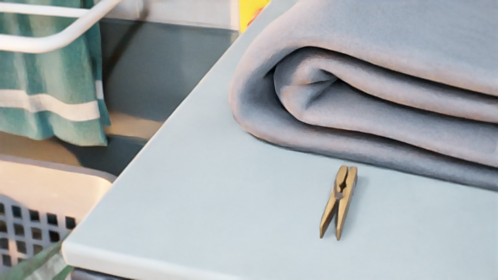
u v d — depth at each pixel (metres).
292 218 0.578
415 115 0.604
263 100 0.660
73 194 1.355
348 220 0.573
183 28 1.353
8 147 1.619
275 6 0.883
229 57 0.788
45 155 1.595
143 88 1.437
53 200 1.373
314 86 0.631
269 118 0.649
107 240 0.568
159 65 1.403
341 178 0.595
